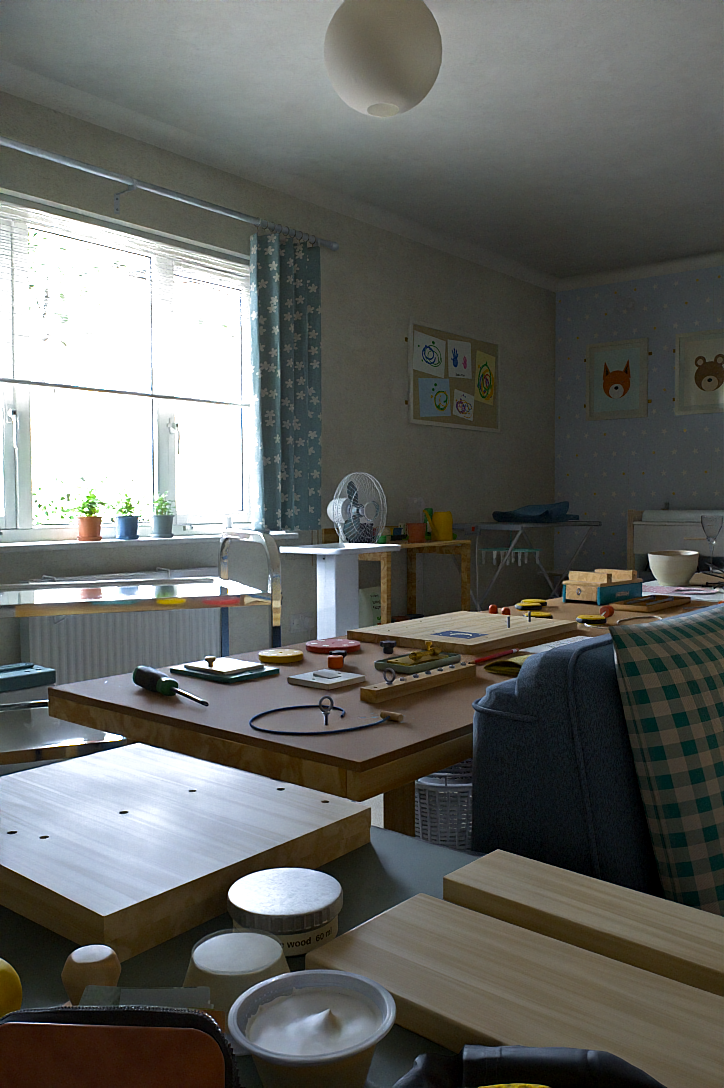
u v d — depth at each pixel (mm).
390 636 1770
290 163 3943
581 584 2451
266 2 2657
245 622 4014
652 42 2891
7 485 3292
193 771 886
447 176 4108
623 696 981
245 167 3908
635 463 5793
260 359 3930
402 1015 511
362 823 773
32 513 3361
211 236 3796
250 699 1284
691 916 610
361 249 4545
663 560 2921
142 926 598
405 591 4913
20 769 2735
